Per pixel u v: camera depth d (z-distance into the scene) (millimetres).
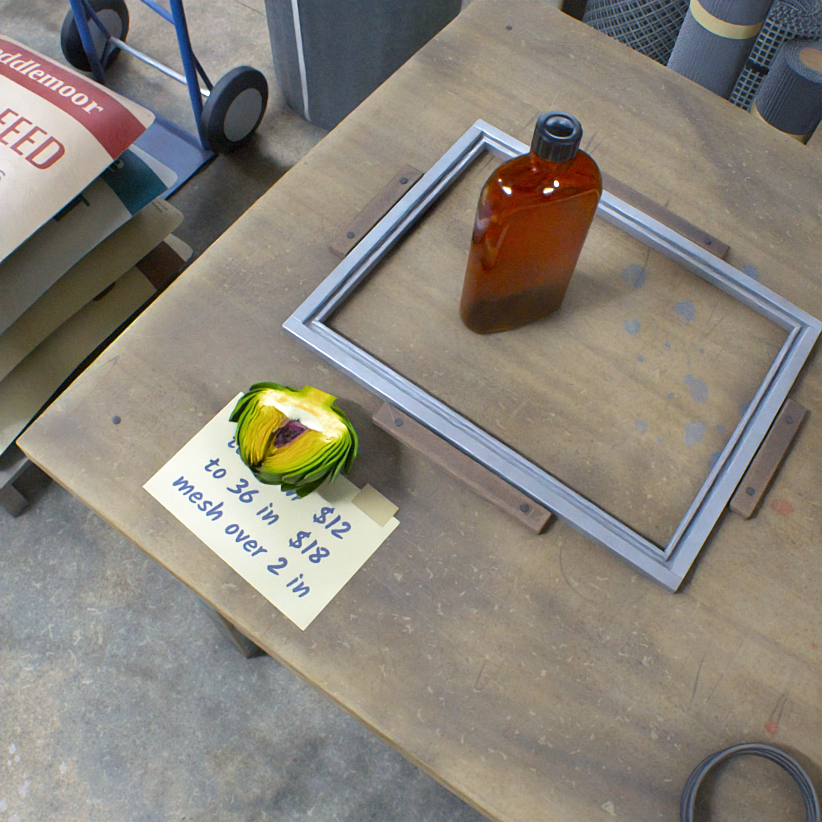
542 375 717
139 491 655
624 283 761
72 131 1235
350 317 731
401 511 660
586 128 839
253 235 762
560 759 588
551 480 665
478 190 797
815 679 619
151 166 1387
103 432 674
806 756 594
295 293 738
